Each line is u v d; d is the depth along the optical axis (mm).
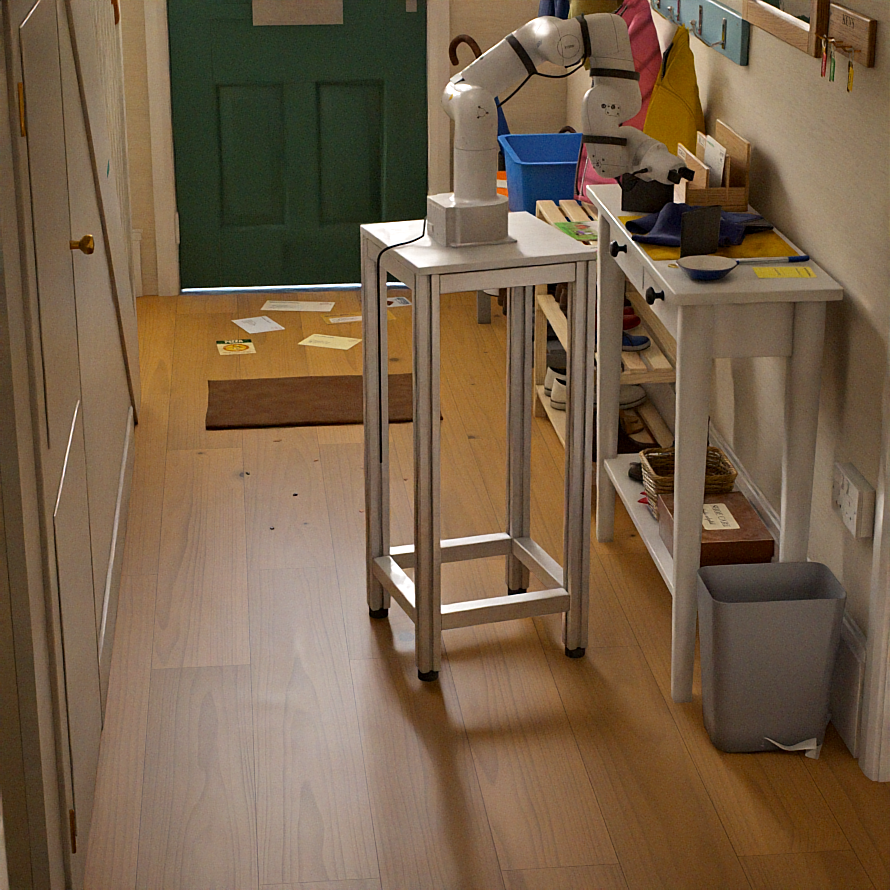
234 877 3225
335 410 5426
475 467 5021
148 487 4893
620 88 3765
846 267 3589
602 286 4352
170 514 4724
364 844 3319
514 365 4090
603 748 3631
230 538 4582
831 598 3616
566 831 3357
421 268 3620
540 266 3700
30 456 2707
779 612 3509
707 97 4587
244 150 6456
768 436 4164
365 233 3901
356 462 5057
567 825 3376
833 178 3646
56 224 3094
